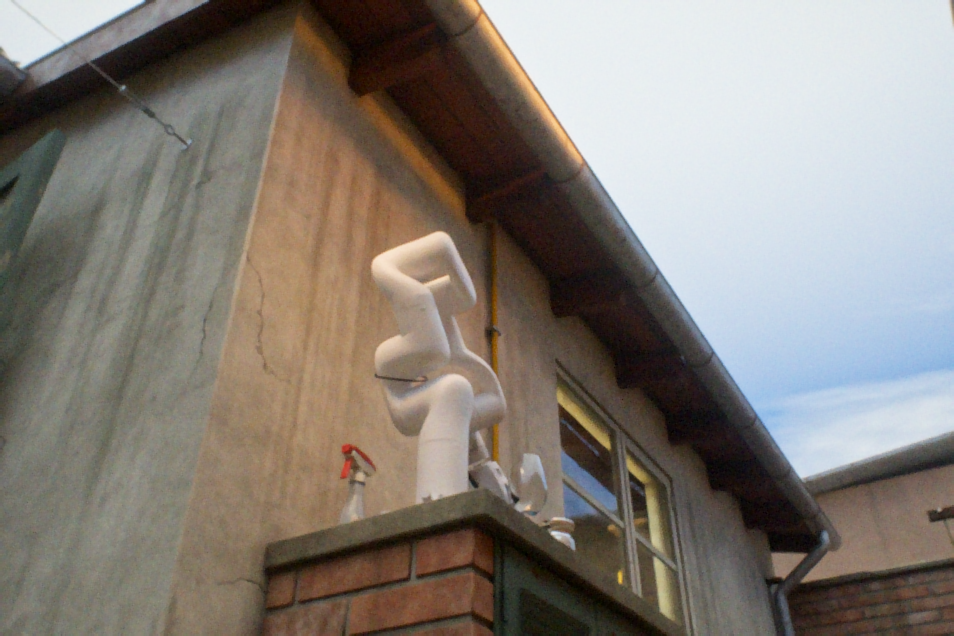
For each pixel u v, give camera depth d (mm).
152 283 1844
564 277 3188
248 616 1409
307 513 1617
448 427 1543
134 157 2283
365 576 1354
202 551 1368
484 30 2176
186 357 1610
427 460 1510
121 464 1540
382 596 1315
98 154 2446
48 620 1414
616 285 3036
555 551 1447
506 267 2893
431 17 2222
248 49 2241
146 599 1306
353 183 2162
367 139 2303
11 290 2267
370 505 1799
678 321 3185
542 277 3176
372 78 2263
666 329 3231
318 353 1806
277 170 1886
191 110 2236
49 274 2182
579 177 2582
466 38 2170
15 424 1849
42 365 1929
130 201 2143
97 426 1656
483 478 1807
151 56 2570
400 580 1315
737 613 4108
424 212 2470
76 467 1619
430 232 2463
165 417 1541
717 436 3867
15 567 1553
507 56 2255
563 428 4363
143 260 1927
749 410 3778
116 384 1701
